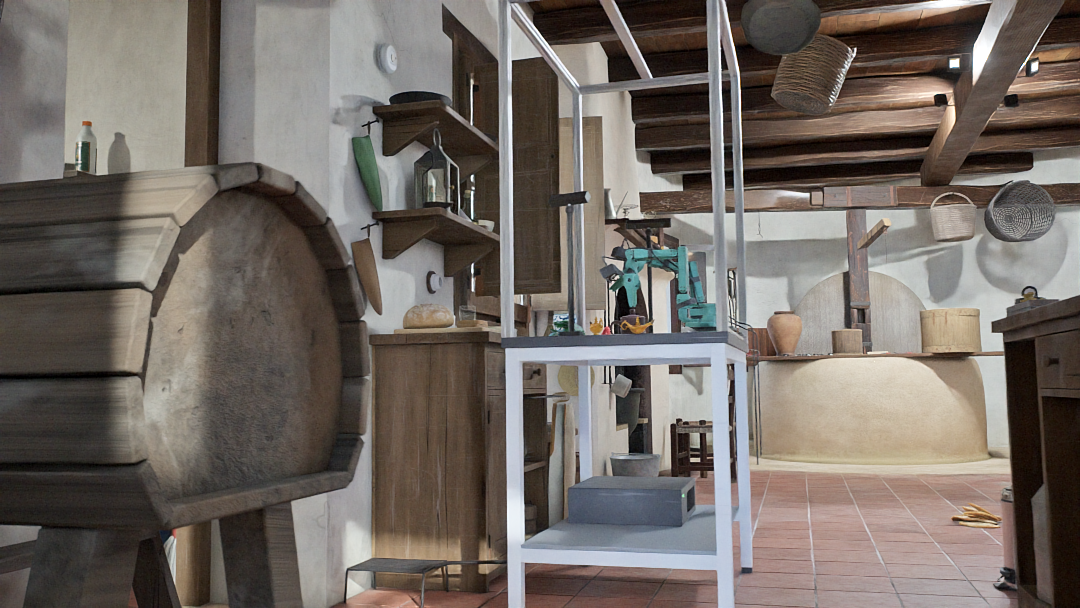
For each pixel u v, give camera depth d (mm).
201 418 678
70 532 627
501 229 2680
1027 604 2536
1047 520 2295
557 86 4038
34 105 1806
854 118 7521
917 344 8386
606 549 2530
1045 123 7994
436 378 3128
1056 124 8030
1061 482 2285
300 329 818
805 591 2979
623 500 2931
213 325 696
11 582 1713
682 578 3201
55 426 588
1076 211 8595
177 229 623
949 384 7458
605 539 2656
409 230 3288
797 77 4972
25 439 596
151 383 627
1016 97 6075
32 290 615
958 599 2844
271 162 3009
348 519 2992
